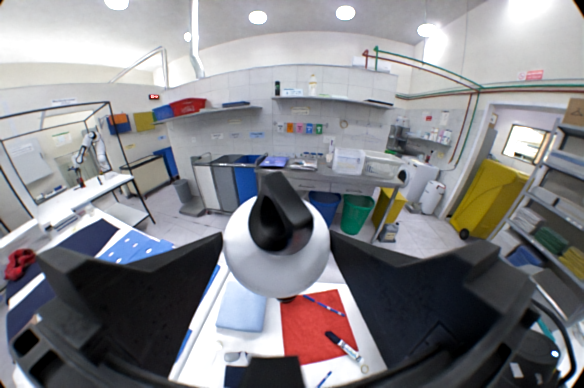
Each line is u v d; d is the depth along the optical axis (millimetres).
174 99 1650
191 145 2013
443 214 1834
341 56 2649
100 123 1468
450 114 1590
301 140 1730
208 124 1799
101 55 1366
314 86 1299
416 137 2635
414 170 2110
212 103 1638
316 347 264
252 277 70
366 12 1504
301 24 2184
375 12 1440
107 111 1538
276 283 69
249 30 2363
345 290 412
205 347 242
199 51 2924
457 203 1745
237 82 1467
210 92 1562
